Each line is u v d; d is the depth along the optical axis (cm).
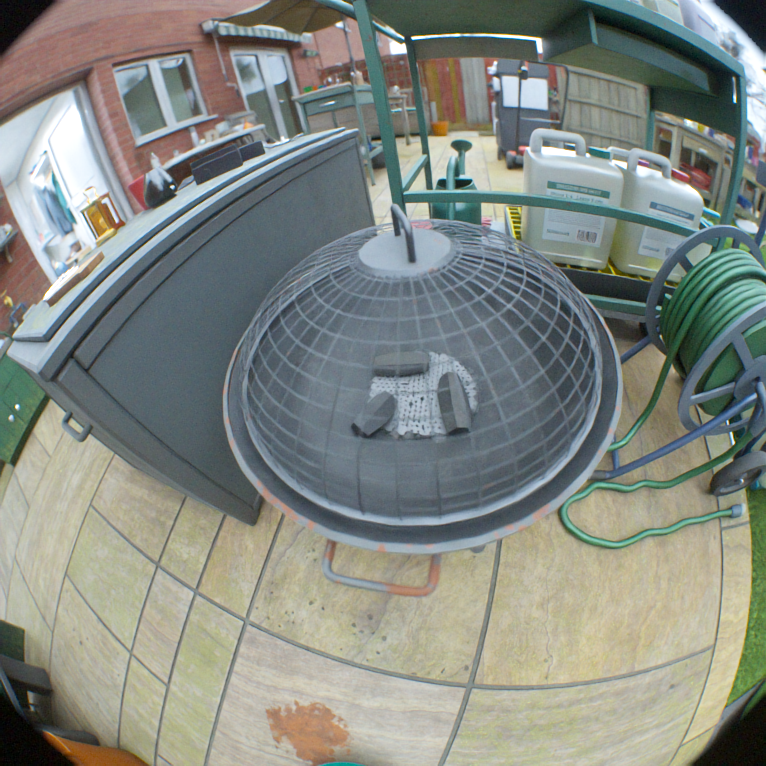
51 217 188.9
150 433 35.8
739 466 31.3
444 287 59.1
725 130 19.9
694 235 31.0
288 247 65.1
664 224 42.8
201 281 43.0
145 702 26.1
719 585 26.4
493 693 31.1
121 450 47.1
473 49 55.6
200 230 40.1
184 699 30.1
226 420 35.6
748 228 130.4
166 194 50.7
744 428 43.5
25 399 93.1
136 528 60.7
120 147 139.8
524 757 18.3
